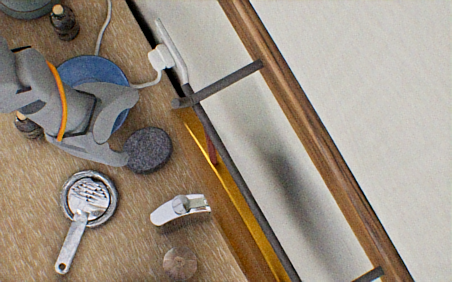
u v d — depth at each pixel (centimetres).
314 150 68.3
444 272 55.2
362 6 44.8
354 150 61.7
